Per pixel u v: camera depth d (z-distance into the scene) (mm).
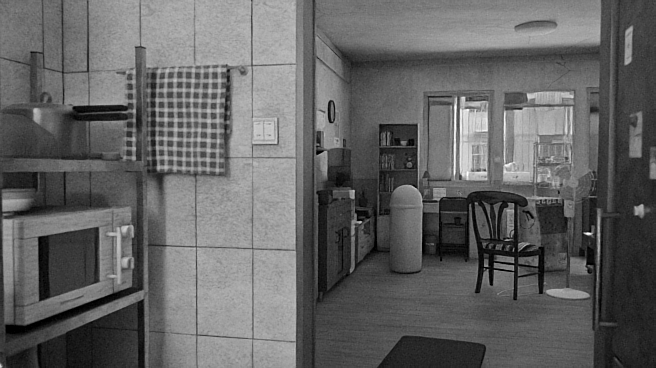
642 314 1313
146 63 1897
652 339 1247
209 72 1773
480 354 3314
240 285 1851
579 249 7420
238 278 1852
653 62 1259
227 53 1833
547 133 9369
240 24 1820
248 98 1823
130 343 1946
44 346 1829
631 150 1406
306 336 1852
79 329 1988
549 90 7437
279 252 1818
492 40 6590
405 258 6139
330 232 4923
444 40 6598
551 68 7420
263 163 1819
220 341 1873
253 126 1799
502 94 7565
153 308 1923
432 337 3855
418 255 6186
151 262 1918
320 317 4360
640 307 1328
